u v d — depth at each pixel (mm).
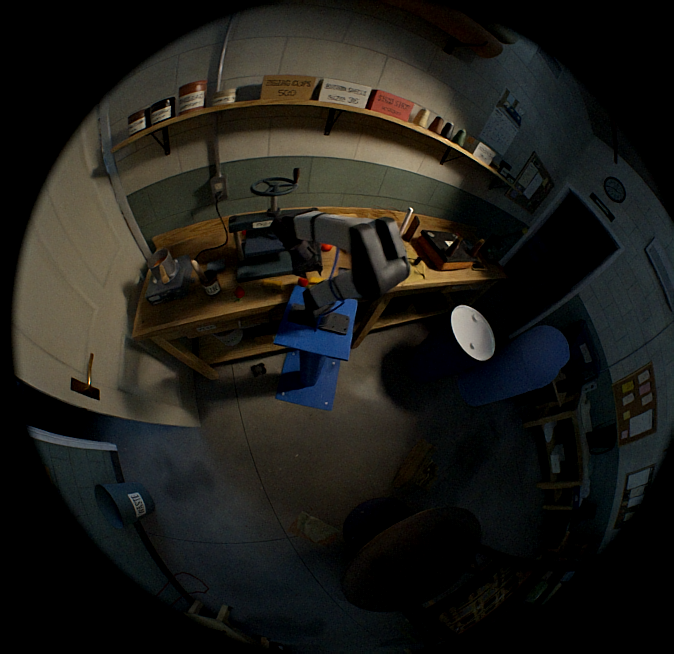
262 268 698
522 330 2010
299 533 807
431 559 414
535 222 1458
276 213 562
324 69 269
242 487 896
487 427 1520
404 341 1763
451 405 1559
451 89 358
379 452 1252
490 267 1250
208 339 1146
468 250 1042
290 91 280
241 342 1206
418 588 290
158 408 613
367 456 1221
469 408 1582
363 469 1166
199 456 902
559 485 868
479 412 1583
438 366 1221
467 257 988
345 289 398
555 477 1060
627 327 568
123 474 482
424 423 1431
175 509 581
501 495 1145
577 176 651
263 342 1221
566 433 1267
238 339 1168
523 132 507
